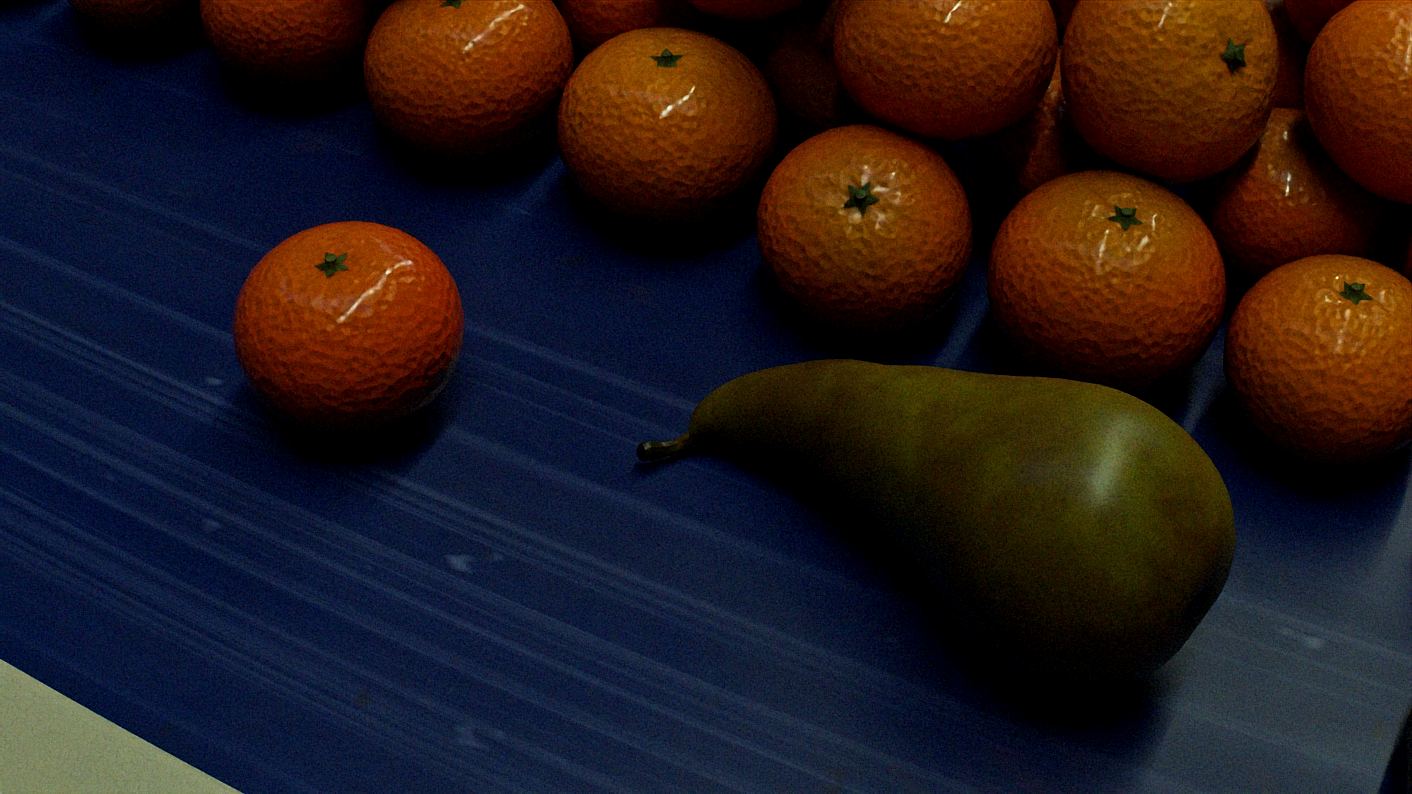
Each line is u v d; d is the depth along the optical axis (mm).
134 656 404
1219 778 381
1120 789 380
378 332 433
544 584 424
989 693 400
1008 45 464
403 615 416
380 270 440
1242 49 457
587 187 504
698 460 454
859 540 435
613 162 493
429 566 427
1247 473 450
